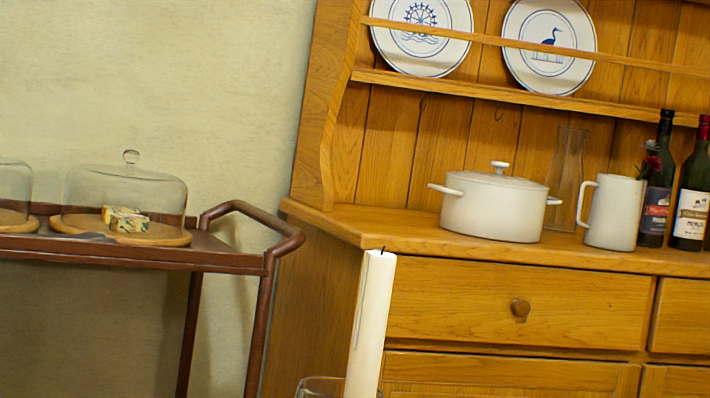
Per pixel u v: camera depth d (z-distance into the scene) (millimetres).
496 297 2674
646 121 3263
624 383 2820
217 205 2862
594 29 3147
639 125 3257
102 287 2857
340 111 2959
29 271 2794
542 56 3100
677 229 3041
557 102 2955
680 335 2857
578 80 3127
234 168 2929
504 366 2704
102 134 2809
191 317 2864
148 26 2812
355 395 890
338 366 2628
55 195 2791
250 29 2896
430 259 2606
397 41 2954
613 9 3183
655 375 2847
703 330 2878
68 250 2323
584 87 3185
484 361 2684
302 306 2827
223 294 2962
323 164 2815
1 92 2720
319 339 2727
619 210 2823
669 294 2831
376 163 3011
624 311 2795
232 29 2881
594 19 3168
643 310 2812
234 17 2879
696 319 2867
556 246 2772
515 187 2705
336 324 2657
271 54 2922
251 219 2961
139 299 2891
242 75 2905
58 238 2319
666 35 3248
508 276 2678
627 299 2793
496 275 2667
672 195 3325
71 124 2782
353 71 2764
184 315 2935
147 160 2853
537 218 2752
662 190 2988
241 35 2891
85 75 2778
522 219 2723
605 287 2768
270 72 2927
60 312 2831
